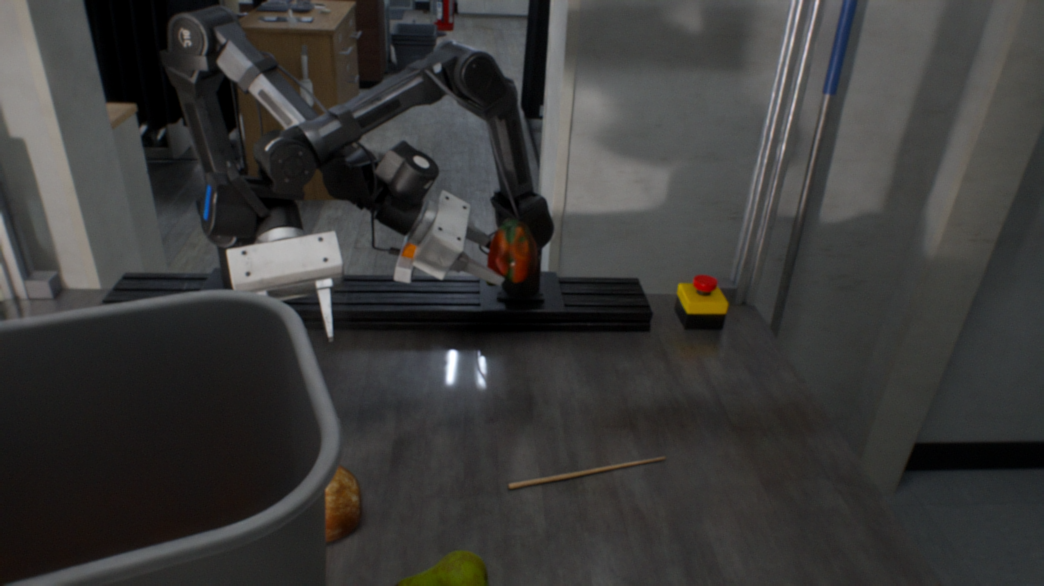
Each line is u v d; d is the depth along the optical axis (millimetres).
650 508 898
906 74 1574
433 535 848
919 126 1634
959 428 2089
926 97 1602
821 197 1705
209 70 1075
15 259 1218
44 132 1521
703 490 929
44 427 545
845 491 938
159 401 573
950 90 1598
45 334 518
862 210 1728
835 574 823
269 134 925
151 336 549
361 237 3352
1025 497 2075
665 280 1789
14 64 1452
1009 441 2126
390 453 964
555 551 835
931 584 816
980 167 1579
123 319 535
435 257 1046
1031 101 1513
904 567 835
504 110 1049
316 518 423
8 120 1505
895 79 1578
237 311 559
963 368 1982
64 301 1255
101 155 1696
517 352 1179
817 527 883
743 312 1320
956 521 1985
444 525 861
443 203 1099
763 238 1276
